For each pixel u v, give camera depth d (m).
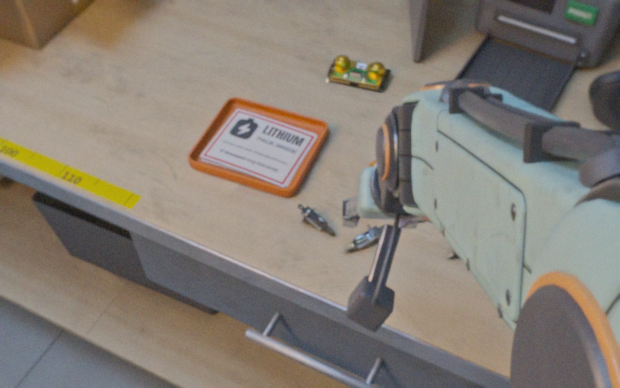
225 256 0.698
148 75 0.875
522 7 0.844
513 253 0.156
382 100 0.837
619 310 0.077
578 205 0.097
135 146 0.797
